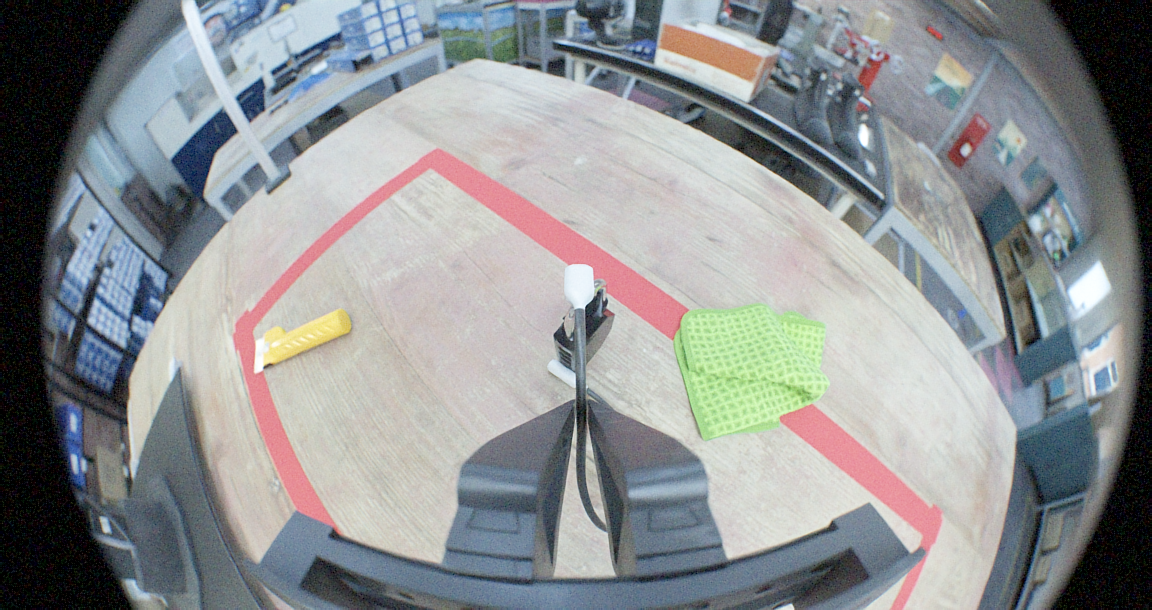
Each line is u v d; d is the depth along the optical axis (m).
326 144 0.402
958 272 0.474
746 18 3.477
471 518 0.056
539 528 0.060
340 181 0.343
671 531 0.054
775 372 0.201
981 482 0.156
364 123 0.429
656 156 0.376
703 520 0.056
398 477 0.186
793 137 0.654
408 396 0.218
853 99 0.603
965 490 0.158
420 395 0.219
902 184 0.618
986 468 0.164
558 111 0.426
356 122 0.435
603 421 0.103
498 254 0.287
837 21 2.470
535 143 0.378
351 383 0.216
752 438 0.216
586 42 0.887
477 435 0.209
